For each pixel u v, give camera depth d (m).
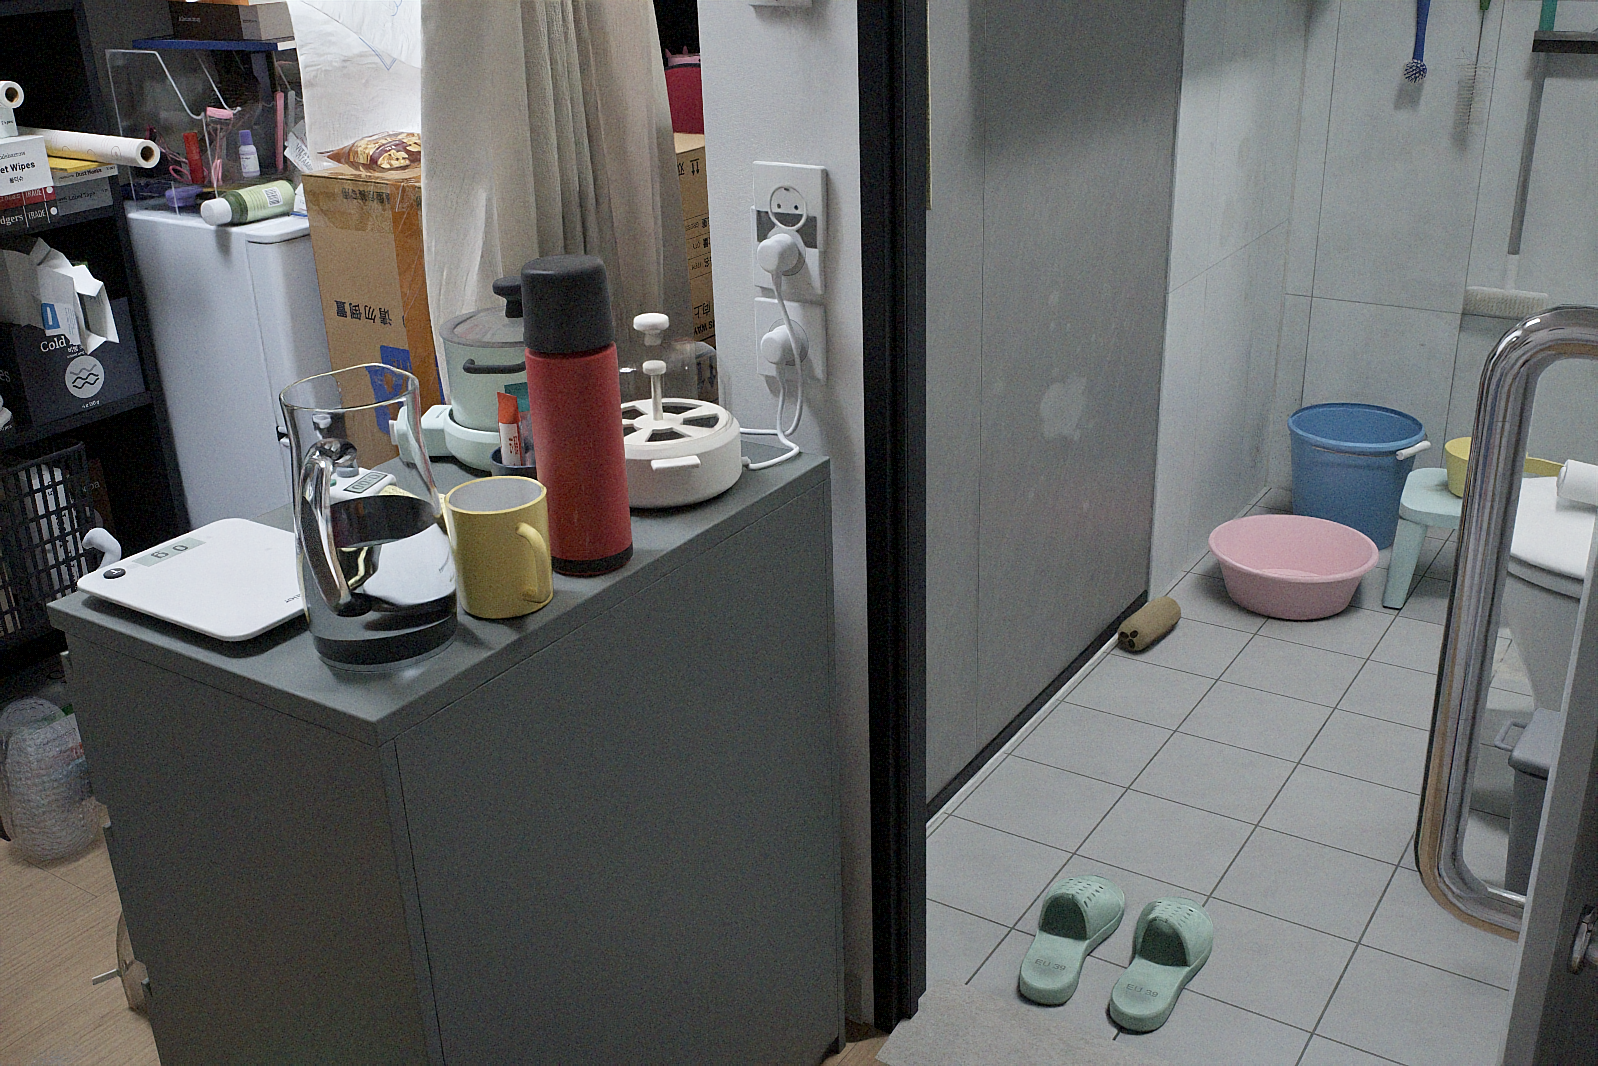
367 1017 1.283
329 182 2.167
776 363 1.615
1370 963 2.014
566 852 1.356
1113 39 2.367
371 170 2.157
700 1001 1.594
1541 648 2.132
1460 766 0.614
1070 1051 1.868
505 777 1.268
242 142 2.302
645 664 1.401
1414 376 3.259
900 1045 1.895
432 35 1.600
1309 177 3.235
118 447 2.536
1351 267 3.252
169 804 1.340
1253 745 2.512
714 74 1.579
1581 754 0.525
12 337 2.233
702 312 2.372
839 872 1.800
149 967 1.470
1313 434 3.292
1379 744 2.502
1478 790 2.372
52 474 2.295
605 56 1.771
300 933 1.294
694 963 1.570
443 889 1.230
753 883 1.638
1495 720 2.558
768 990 1.711
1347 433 3.298
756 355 1.674
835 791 1.753
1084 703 2.654
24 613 2.309
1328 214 3.240
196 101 2.711
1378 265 3.221
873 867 1.838
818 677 1.670
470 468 1.607
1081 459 2.583
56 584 2.366
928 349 2.059
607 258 1.844
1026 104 2.162
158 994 1.480
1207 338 2.990
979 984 2.003
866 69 1.479
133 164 2.154
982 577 2.342
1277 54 3.016
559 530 1.339
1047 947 2.025
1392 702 2.623
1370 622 2.894
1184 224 2.764
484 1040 1.310
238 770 1.258
